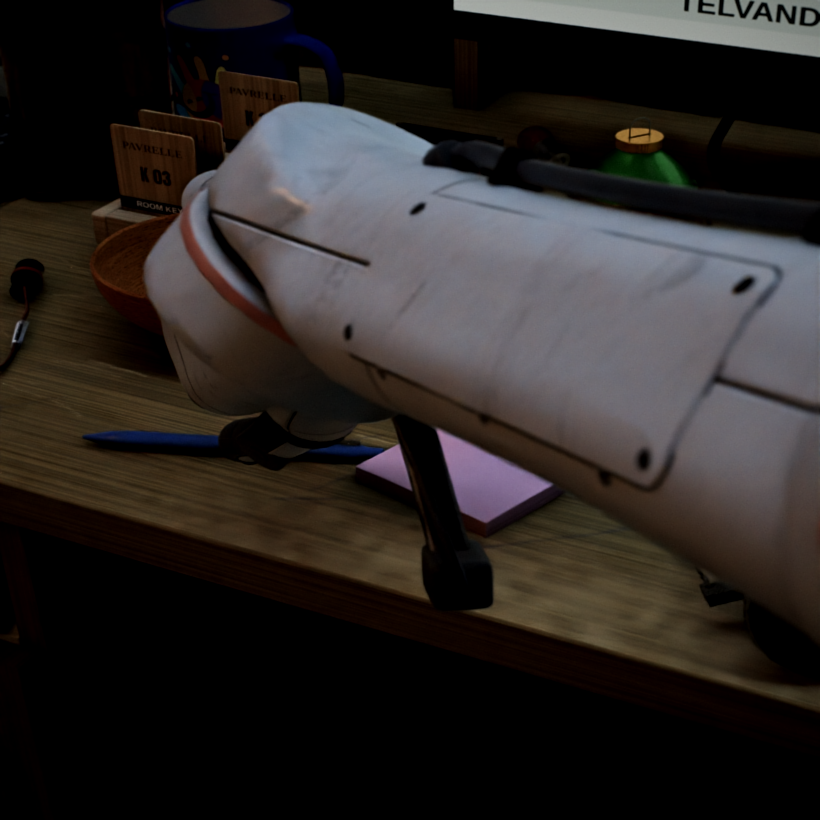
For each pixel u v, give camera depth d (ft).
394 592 2.481
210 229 1.559
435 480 1.832
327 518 2.642
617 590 2.469
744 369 0.912
